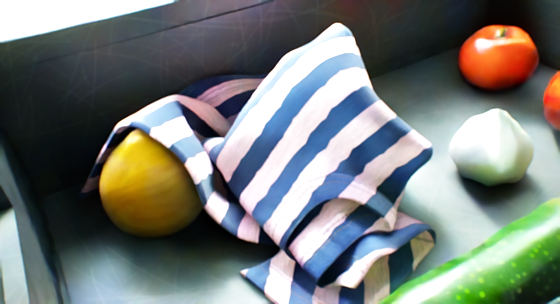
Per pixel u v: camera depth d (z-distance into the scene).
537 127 0.431
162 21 0.381
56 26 0.352
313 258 0.309
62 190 0.412
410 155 0.342
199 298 0.315
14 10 1.343
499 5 0.537
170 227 0.338
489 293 0.255
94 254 0.352
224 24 0.407
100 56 0.372
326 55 0.356
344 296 0.303
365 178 0.338
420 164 0.345
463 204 0.364
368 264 0.301
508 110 0.454
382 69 0.521
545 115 0.411
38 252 0.303
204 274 0.330
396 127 0.342
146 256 0.346
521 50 0.445
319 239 0.316
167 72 0.404
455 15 0.533
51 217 0.385
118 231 0.368
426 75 0.514
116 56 0.378
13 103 0.360
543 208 0.310
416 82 0.505
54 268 0.341
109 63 0.378
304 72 0.350
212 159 0.363
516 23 0.527
